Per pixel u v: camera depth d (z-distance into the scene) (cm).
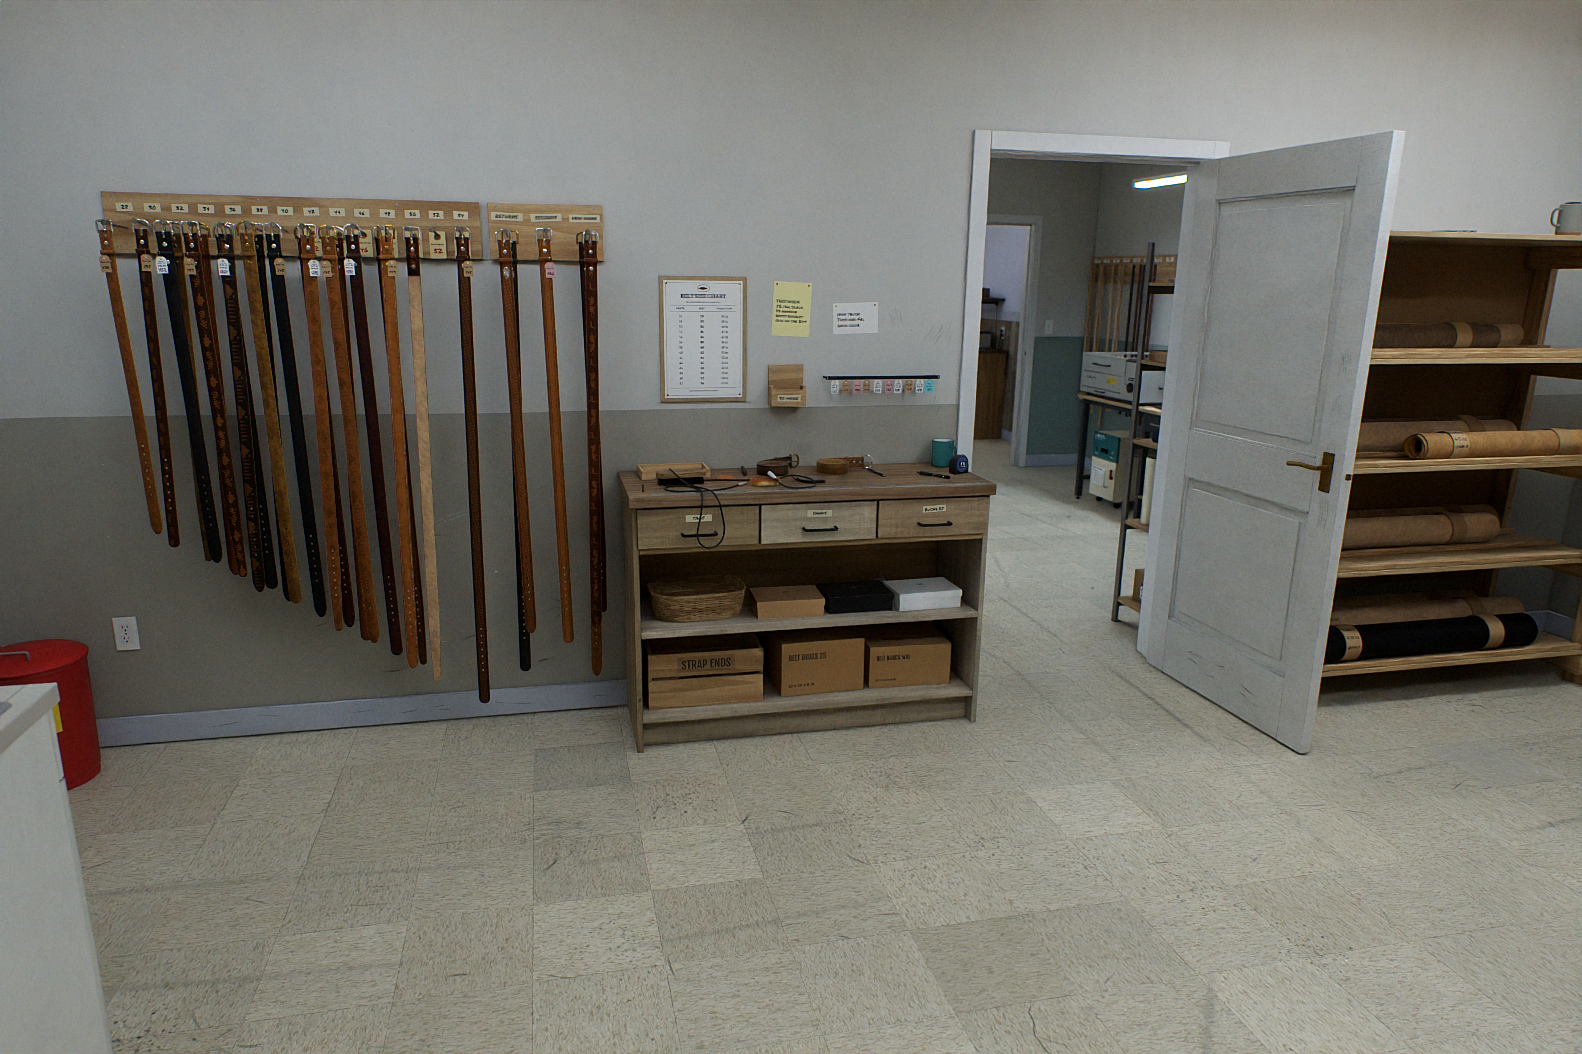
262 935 249.9
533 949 246.0
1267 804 319.2
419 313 321.6
